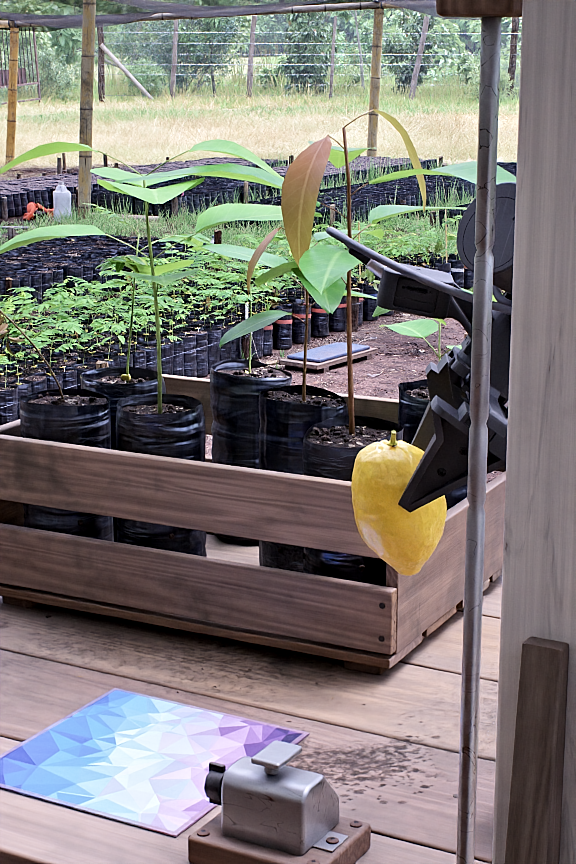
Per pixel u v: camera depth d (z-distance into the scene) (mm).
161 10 16095
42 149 1411
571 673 884
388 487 1076
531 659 880
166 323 6908
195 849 1082
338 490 1377
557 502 868
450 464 1059
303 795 1051
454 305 1059
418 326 1642
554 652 873
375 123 18035
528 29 823
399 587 1387
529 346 858
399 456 1083
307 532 1399
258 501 1416
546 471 867
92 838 1122
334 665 1436
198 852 1081
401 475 1075
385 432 1451
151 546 1511
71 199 12945
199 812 1155
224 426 1684
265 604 1434
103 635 1508
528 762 885
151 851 1104
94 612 1524
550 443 863
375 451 1092
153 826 1134
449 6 869
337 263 1284
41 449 1513
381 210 1431
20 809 1164
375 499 1081
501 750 915
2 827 1137
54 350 5766
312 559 1438
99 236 10018
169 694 1371
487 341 918
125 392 1617
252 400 1667
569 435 857
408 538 1084
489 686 1390
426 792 1192
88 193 12658
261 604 1436
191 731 1292
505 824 923
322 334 7579
